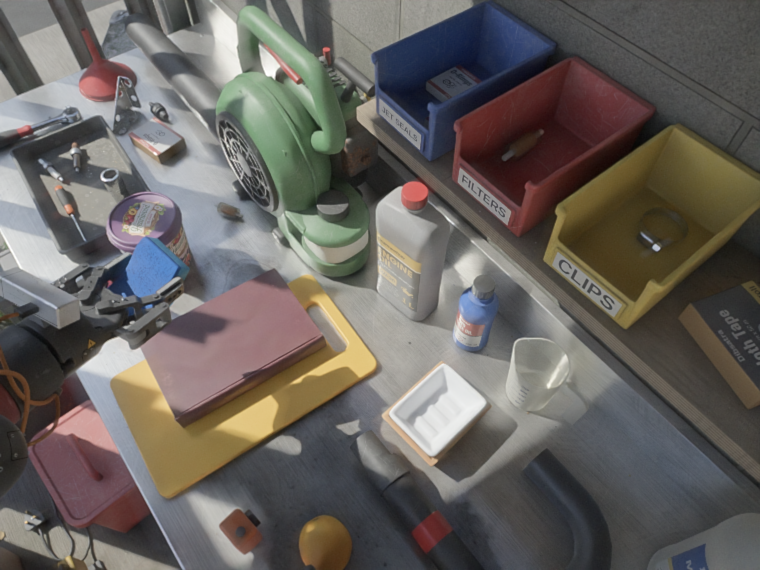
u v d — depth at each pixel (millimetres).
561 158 610
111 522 1454
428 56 641
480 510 785
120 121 1190
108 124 1196
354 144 896
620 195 562
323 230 908
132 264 724
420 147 604
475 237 912
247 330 888
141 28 1223
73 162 1114
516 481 806
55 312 563
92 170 1120
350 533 769
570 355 852
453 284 984
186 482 795
